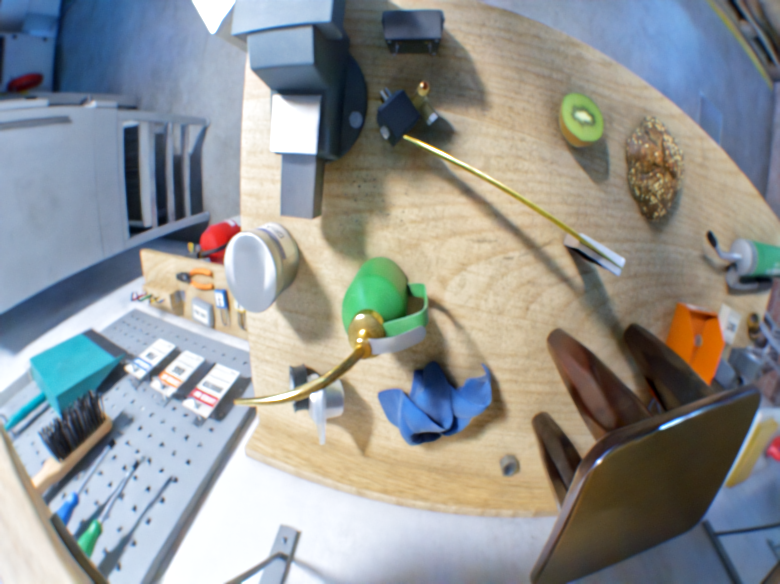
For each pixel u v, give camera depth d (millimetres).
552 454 311
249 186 340
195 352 595
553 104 261
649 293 304
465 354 373
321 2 160
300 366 400
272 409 456
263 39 176
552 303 334
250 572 215
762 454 269
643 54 764
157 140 1217
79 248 560
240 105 1126
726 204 226
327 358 405
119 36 996
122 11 936
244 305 316
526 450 414
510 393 384
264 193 341
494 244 324
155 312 734
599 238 298
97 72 1078
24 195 311
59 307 578
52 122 358
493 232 320
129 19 961
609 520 171
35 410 245
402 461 450
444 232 328
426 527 382
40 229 389
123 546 207
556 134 271
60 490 197
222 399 498
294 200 275
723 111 675
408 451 441
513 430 404
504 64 258
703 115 741
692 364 317
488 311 350
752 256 190
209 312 683
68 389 294
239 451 435
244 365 602
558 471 287
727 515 257
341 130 287
